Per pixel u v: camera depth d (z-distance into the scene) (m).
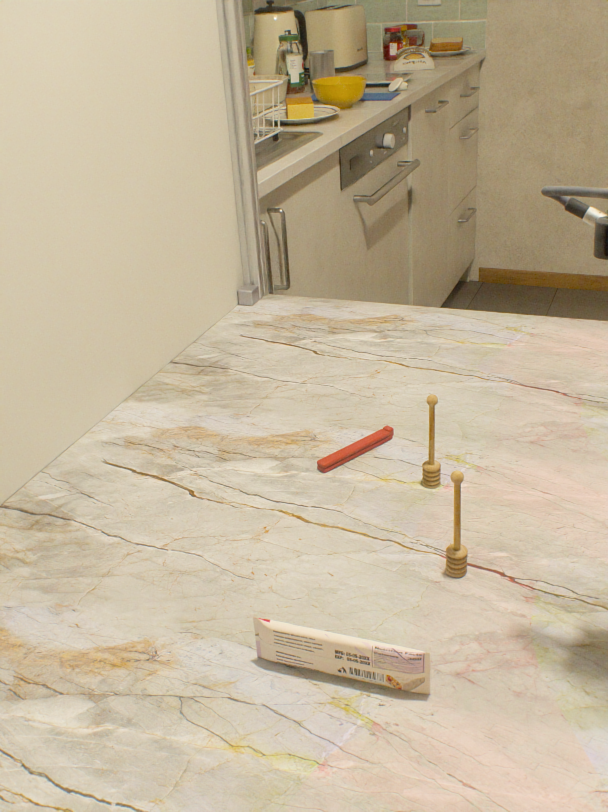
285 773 0.645
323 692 0.713
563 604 0.787
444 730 0.671
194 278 1.346
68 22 1.001
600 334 1.297
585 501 0.925
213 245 1.390
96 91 1.064
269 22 2.617
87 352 1.110
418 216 2.758
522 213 3.478
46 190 0.999
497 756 0.647
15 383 0.989
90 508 0.972
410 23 3.312
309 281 1.983
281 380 1.227
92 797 0.637
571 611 0.779
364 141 2.220
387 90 2.527
